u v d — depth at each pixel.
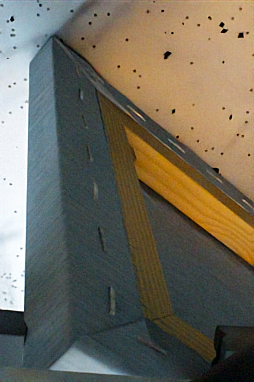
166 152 0.314
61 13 0.311
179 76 0.331
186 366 0.167
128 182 0.243
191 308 0.251
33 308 0.163
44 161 0.219
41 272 0.171
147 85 0.331
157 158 0.305
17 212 0.356
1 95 0.326
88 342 0.142
